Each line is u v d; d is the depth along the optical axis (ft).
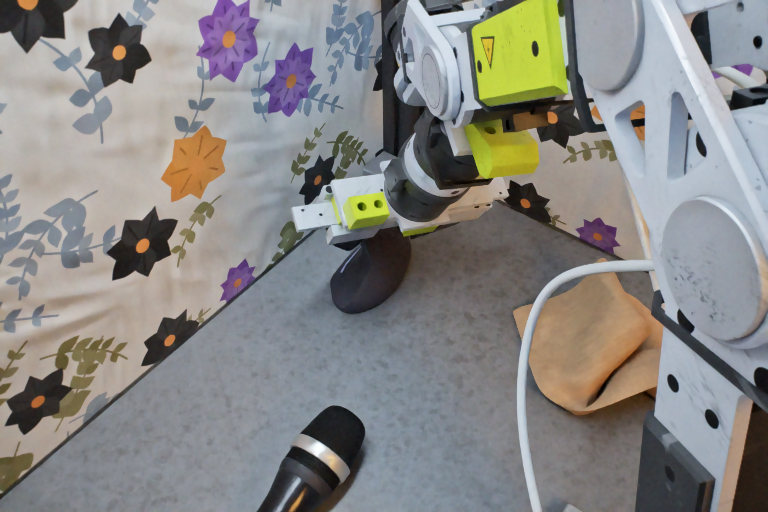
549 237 2.343
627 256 2.235
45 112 1.337
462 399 1.908
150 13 1.430
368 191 1.793
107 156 1.510
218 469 1.770
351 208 1.692
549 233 2.356
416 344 2.039
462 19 1.403
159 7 1.441
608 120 0.728
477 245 2.320
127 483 1.744
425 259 2.277
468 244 2.323
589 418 1.862
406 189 1.698
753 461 0.711
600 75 0.706
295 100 1.959
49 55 1.289
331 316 2.115
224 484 1.741
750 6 0.763
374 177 1.814
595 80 0.718
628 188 1.142
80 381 1.765
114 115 1.475
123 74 1.445
